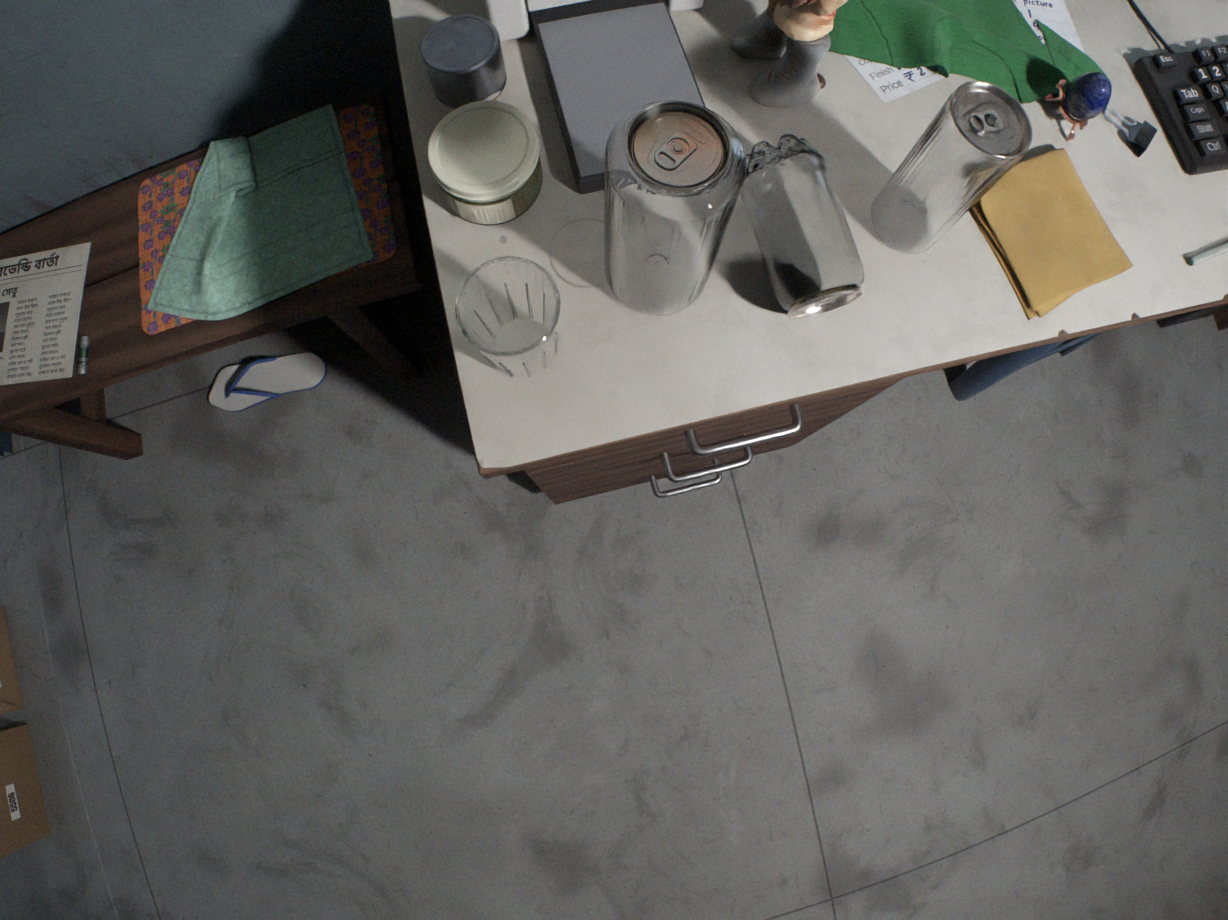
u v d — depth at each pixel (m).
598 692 1.201
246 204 0.842
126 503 1.236
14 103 0.664
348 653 1.206
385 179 0.848
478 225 0.505
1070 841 1.160
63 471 1.243
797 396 0.490
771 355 0.493
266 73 0.792
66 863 1.141
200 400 1.261
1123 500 1.246
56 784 1.162
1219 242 0.513
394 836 1.165
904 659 1.209
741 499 1.243
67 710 1.183
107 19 0.609
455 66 0.470
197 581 1.219
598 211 0.506
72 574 1.217
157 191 0.848
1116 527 1.239
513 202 0.478
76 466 1.244
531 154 0.456
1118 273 0.500
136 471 1.244
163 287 0.828
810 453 1.254
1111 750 1.183
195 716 1.187
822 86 0.517
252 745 1.182
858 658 1.209
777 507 1.242
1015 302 0.501
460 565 1.227
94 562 1.221
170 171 0.852
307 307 0.828
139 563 1.222
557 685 1.202
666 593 1.223
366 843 1.163
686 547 1.233
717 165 0.339
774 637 1.214
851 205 0.509
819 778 1.182
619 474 0.964
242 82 0.792
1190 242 0.512
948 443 1.258
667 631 1.215
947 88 0.525
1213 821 1.159
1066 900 1.144
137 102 0.749
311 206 0.841
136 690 1.191
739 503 1.242
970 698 1.199
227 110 0.833
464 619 1.215
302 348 1.274
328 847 1.160
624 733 1.192
